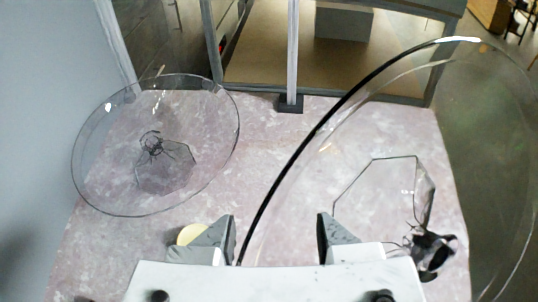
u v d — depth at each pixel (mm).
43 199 435
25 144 383
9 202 340
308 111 683
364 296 75
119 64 659
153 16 983
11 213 343
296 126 654
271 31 1880
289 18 506
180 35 1263
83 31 503
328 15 1675
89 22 516
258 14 2067
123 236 495
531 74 2089
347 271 85
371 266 85
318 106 693
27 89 373
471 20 2772
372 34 1860
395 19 2541
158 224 513
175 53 1243
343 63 1624
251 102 709
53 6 388
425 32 2401
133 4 801
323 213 137
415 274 79
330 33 1779
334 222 129
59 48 440
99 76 597
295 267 88
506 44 2463
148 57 1009
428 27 2482
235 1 2088
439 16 1041
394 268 83
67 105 497
